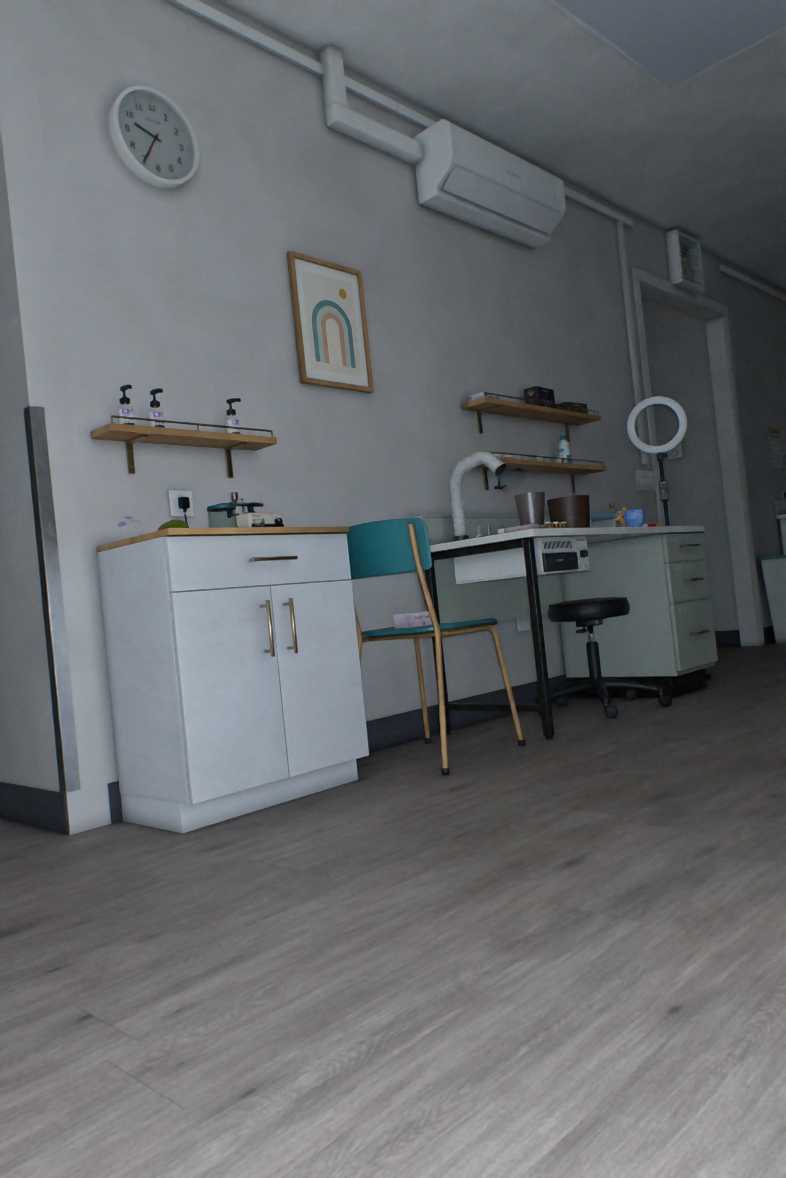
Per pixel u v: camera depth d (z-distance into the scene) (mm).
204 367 2830
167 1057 1096
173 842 2172
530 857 1749
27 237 2443
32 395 2411
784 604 5854
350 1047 1071
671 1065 962
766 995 1097
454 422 3737
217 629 2312
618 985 1161
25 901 1814
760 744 2628
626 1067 967
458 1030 1085
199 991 1279
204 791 2240
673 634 3765
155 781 2335
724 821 1864
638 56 3515
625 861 1665
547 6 3222
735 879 1511
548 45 3449
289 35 3229
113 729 2493
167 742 2281
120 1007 1255
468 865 1738
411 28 3261
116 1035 1170
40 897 1831
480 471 3838
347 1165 848
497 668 3800
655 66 3595
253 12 3090
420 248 3676
